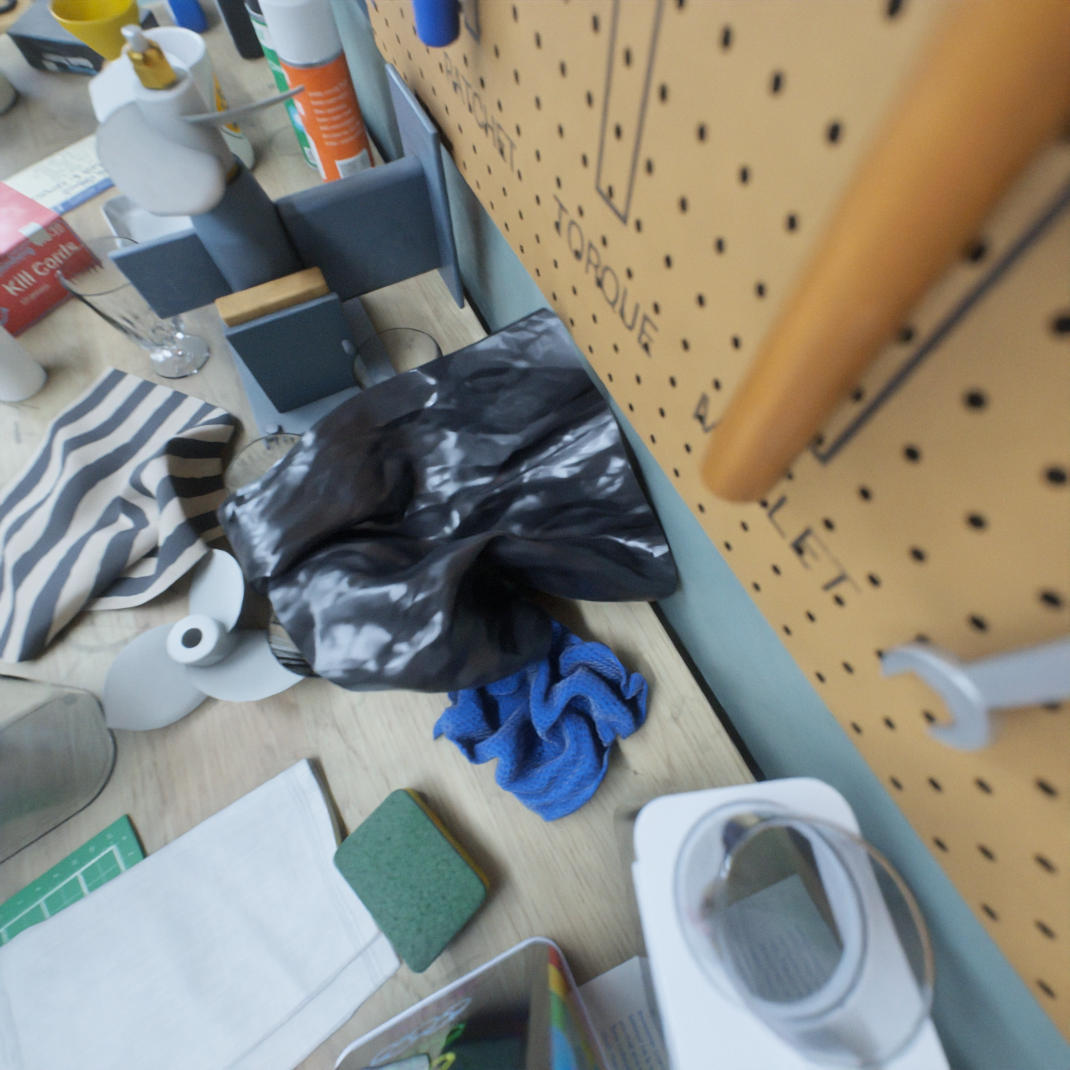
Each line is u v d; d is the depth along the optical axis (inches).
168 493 18.37
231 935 15.24
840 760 12.78
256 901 15.54
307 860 15.86
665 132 8.21
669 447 12.10
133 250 17.32
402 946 14.12
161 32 25.50
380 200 18.95
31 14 32.10
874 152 3.87
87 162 29.26
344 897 15.37
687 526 14.98
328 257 19.82
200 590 18.76
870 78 5.38
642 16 7.74
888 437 6.79
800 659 10.78
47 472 21.61
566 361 14.87
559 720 16.68
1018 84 3.14
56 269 24.52
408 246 20.82
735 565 11.58
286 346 19.48
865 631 8.67
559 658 17.54
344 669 13.59
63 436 21.58
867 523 7.68
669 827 9.69
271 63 24.84
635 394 12.55
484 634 14.95
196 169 15.17
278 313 18.47
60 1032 14.47
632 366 12.13
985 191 3.63
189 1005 14.59
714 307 8.77
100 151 14.11
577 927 15.21
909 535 7.12
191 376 23.51
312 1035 14.38
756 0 6.13
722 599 14.87
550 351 14.78
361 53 26.51
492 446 16.97
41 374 23.39
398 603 13.63
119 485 21.31
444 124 17.01
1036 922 8.06
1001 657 5.86
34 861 16.31
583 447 16.11
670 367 10.70
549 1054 9.02
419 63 16.86
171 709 17.33
